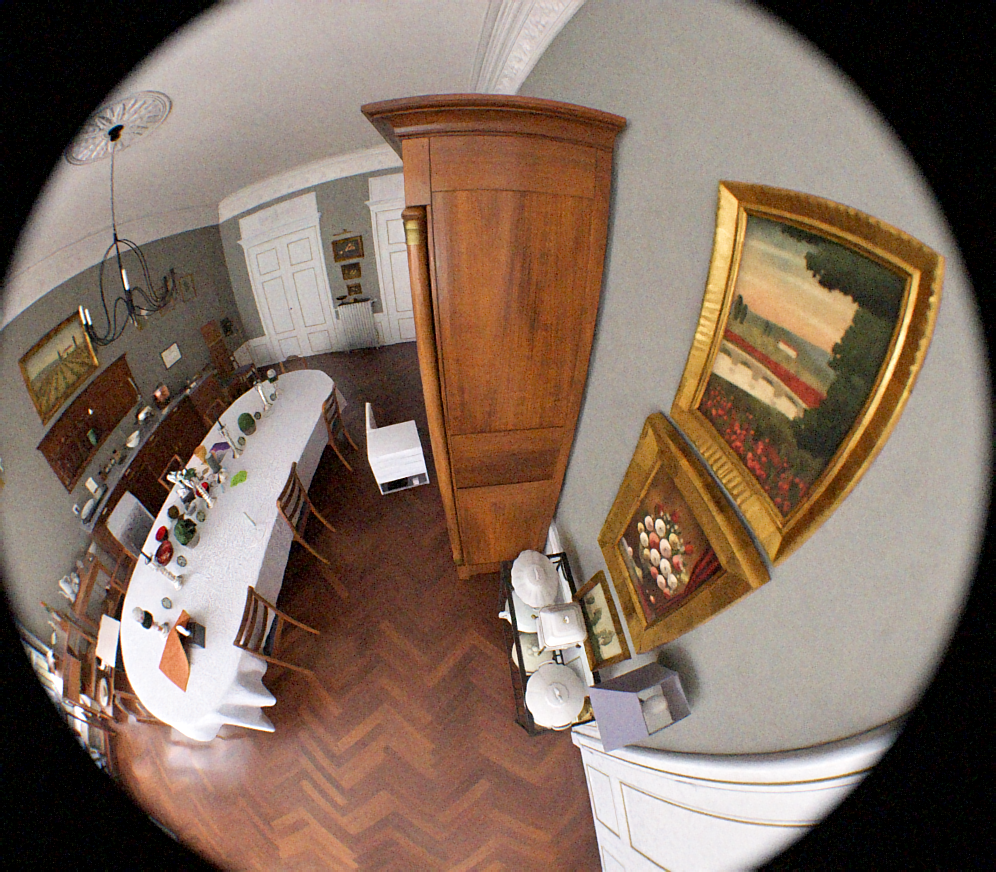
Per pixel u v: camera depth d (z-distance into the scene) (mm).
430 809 751
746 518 374
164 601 907
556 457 1347
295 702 1207
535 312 899
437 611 1899
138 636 655
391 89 1287
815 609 205
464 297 844
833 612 166
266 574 1377
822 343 212
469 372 1017
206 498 1579
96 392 1265
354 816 600
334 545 2274
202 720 511
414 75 1110
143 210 1082
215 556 1320
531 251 769
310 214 3584
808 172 117
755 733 198
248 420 2214
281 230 3596
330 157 2838
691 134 297
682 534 577
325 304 4745
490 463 1319
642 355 739
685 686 476
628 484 796
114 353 1516
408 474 2644
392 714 1286
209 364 3573
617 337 860
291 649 1520
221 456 2042
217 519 1542
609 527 940
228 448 2127
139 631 687
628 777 549
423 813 719
